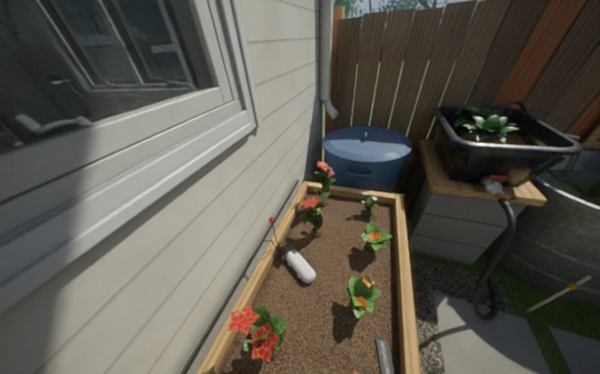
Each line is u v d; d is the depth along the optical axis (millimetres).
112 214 311
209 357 561
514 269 1173
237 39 519
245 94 588
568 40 974
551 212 954
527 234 1067
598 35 935
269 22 665
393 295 700
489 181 894
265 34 655
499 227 1042
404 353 537
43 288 263
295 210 1040
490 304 1085
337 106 1540
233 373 566
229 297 657
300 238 934
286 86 870
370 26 1187
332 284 748
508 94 1167
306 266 773
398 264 755
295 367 566
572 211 888
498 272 1223
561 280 1023
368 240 792
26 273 236
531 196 879
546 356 903
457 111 1221
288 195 1064
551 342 940
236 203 653
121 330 368
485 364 896
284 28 769
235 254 697
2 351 239
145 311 408
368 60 1293
